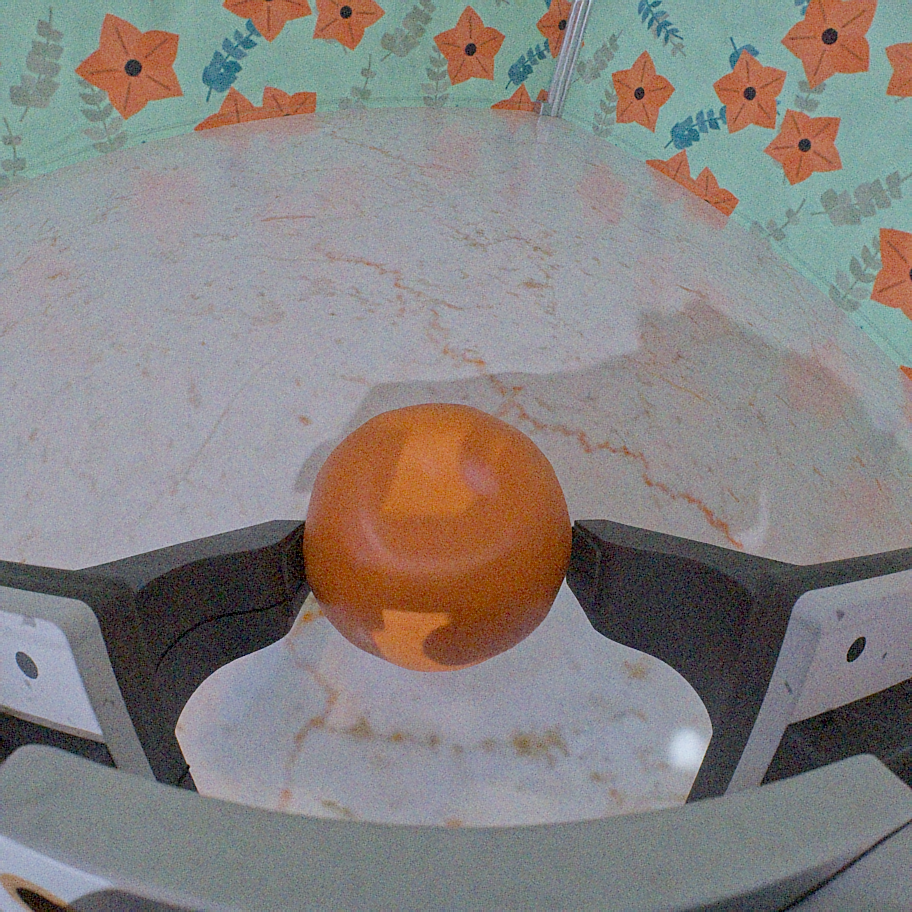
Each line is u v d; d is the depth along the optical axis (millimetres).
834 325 280
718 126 327
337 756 92
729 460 168
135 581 54
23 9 148
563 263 233
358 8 289
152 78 251
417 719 101
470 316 190
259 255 198
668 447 166
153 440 132
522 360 179
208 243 201
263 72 301
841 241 280
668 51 322
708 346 213
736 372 205
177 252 194
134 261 186
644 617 79
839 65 205
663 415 175
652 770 99
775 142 289
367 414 152
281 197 238
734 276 278
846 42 190
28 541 103
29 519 107
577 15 361
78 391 137
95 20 187
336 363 163
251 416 144
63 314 159
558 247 243
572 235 257
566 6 359
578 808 92
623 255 254
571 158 365
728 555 71
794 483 168
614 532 92
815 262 310
